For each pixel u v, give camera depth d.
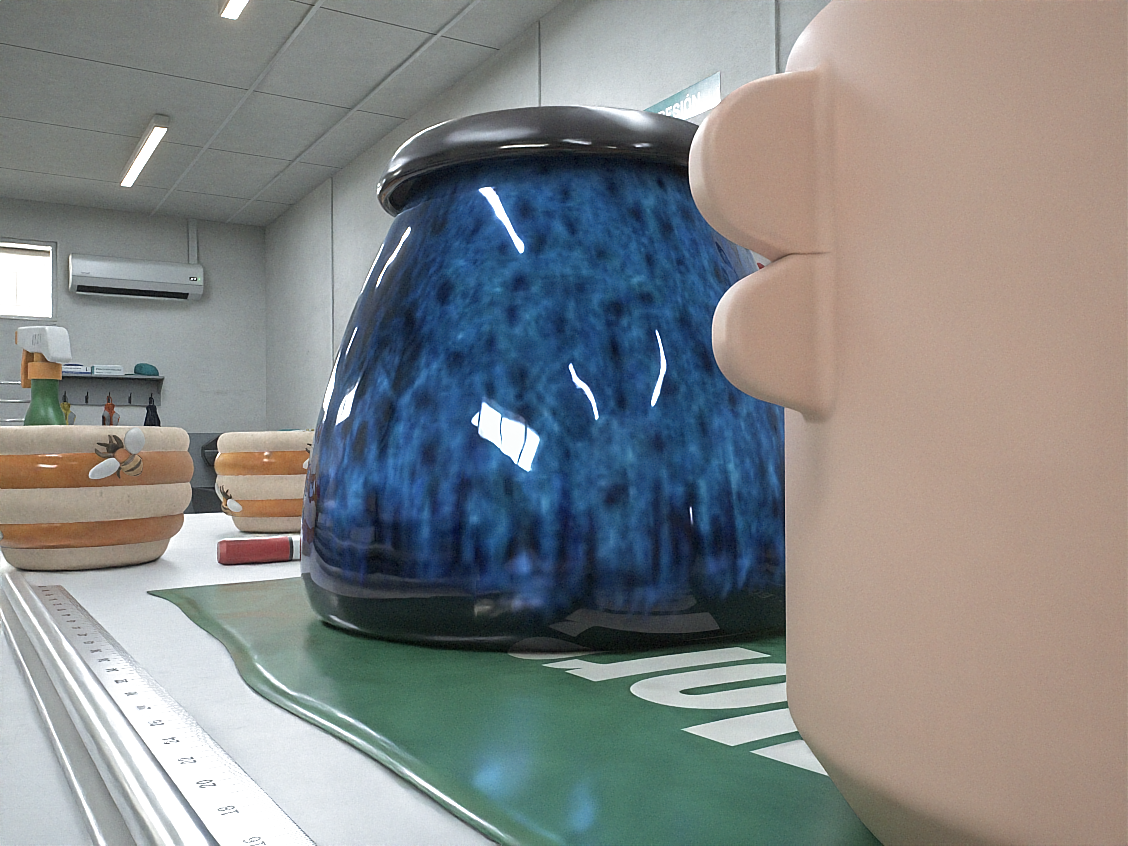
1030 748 0.133
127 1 4.403
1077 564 0.129
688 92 3.649
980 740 0.139
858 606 0.159
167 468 0.677
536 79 4.594
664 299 0.391
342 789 0.226
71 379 7.900
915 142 0.148
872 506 0.156
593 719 0.275
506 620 0.361
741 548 0.378
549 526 0.360
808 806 0.208
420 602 0.371
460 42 4.859
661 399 0.375
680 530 0.367
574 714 0.281
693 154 0.170
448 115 5.465
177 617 0.464
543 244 0.393
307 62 5.092
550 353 0.375
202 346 8.456
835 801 0.211
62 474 0.633
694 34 3.627
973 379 0.140
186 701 0.308
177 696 0.314
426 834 0.199
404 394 0.389
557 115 0.408
